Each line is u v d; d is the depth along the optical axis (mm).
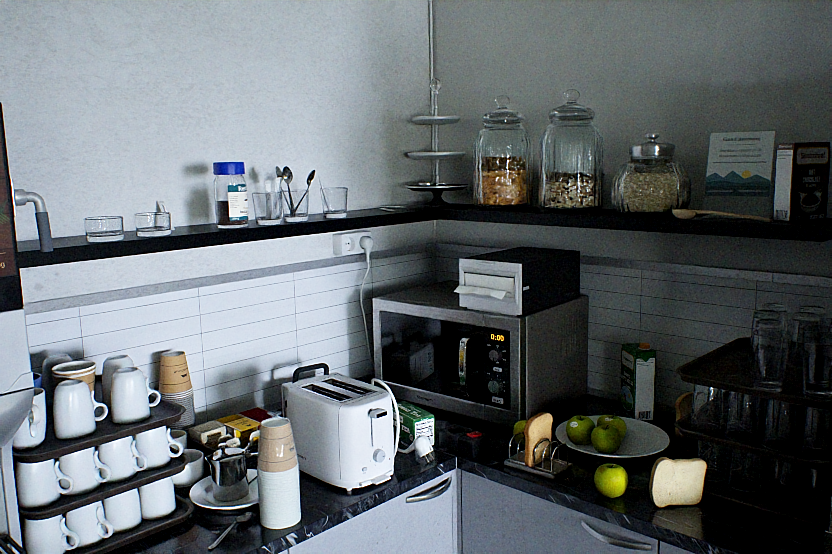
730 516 1457
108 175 1728
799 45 1700
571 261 2031
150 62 1774
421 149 2466
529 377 1911
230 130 1946
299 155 2113
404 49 2367
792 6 1699
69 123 1655
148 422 1444
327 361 2250
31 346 1634
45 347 1656
